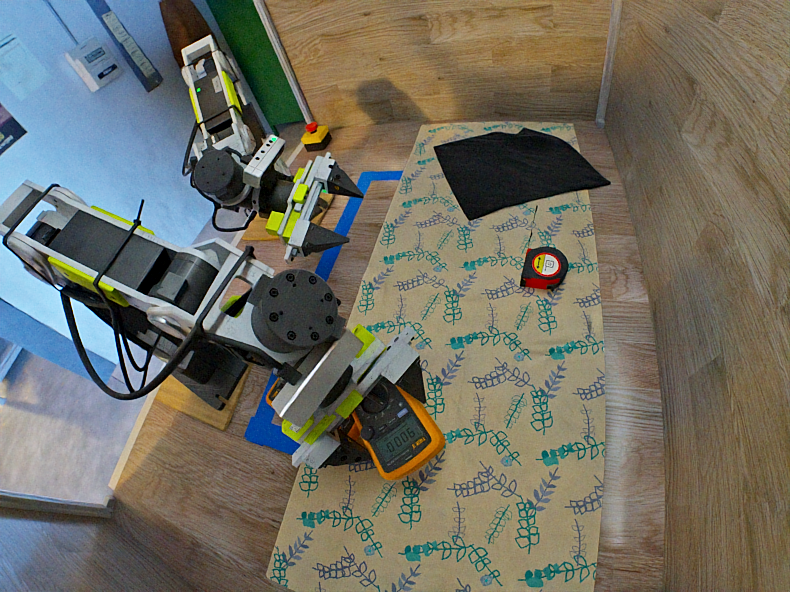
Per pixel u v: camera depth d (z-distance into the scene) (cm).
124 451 55.1
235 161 41.1
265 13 75.6
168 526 44.8
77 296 29.0
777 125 20.2
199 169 39.8
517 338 53.0
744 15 21.7
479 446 44.8
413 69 85.1
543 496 38.8
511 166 77.5
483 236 66.8
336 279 68.6
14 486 132.4
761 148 22.7
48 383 176.6
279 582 37.9
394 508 42.1
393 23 74.9
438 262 65.4
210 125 48.5
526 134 84.3
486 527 38.2
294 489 46.0
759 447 20.5
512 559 35.1
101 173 150.8
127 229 27.0
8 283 111.3
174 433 55.3
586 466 39.6
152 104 171.8
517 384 48.7
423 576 36.0
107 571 31.0
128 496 48.9
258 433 52.5
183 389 59.6
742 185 26.0
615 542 33.1
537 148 79.4
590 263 57.7
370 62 85.8
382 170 87.4
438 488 42.5
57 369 182.4
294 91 96.3
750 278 24.9
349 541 40.3
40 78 108.5
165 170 191.5
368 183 85.2
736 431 24.0
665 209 45.4
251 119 63.1
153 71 161.1
